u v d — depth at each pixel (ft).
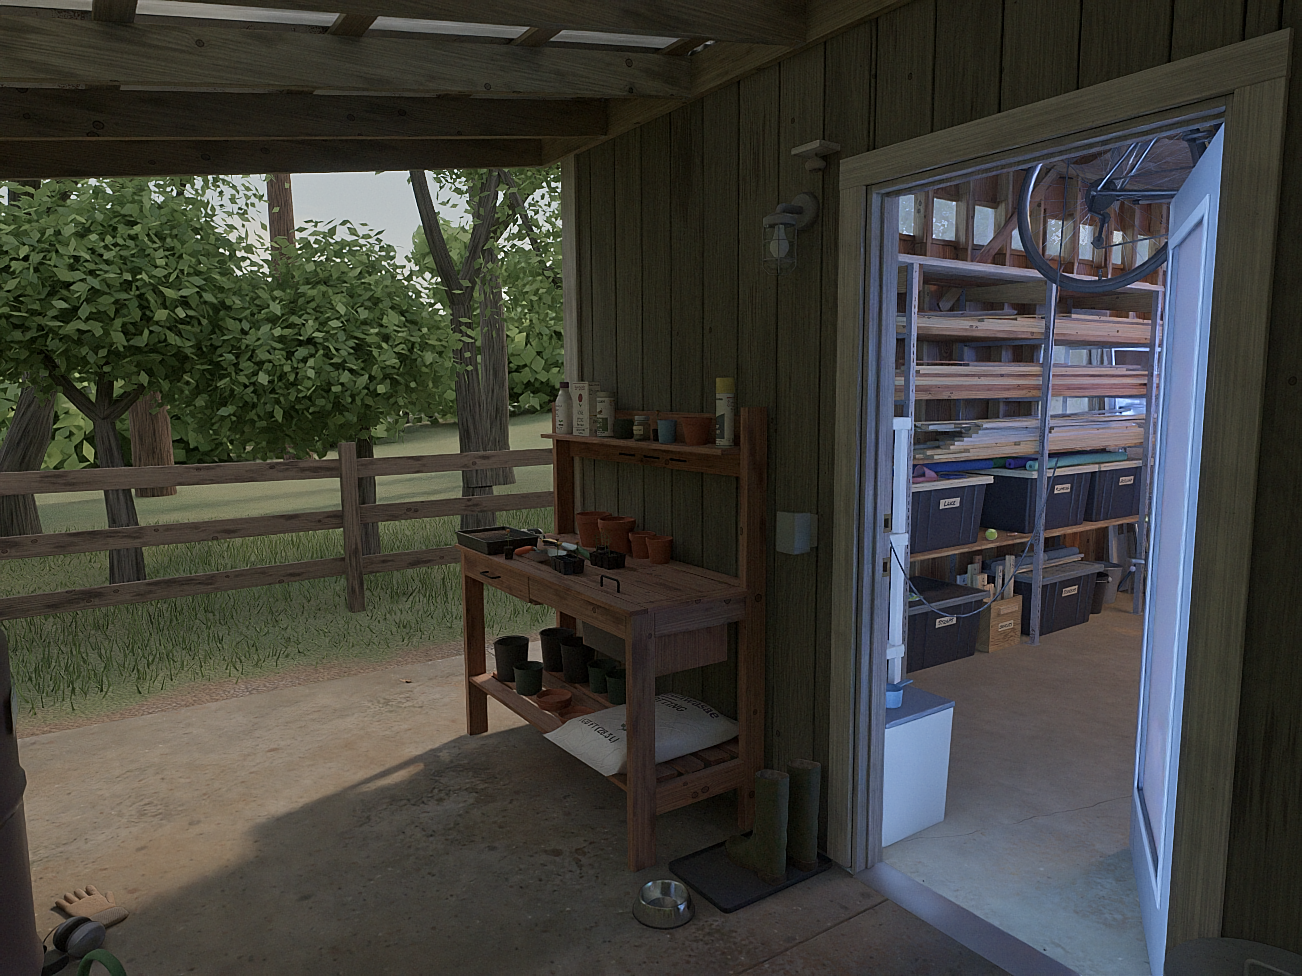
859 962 7.754
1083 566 18.630
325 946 8.032
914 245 17.464
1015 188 19.145
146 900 8.777
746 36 8.237
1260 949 5.622
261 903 8.712
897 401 14.502
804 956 7.843
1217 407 5.894
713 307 10.404
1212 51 5.756
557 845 9.775
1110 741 12.507
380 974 7.640
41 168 9.917
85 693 14.858
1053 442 17.054
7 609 16.880
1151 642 8.958
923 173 7.791
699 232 10.518
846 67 8.433
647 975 7.605
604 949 7.961
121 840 9.951
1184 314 7.871
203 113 9.105
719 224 10.196
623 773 9.304
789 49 8.866
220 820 10.397
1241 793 6.013
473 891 8.893
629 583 10.013
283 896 8.829
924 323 14.529
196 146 10.763
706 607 9.416
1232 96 5.740
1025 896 8.738
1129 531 23.451
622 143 11.754
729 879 9.054
